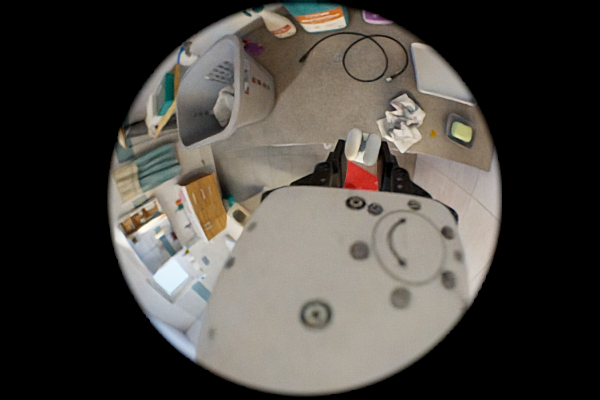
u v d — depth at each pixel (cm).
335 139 41.8
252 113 34.4
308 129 43.7
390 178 7.9
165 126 89.1
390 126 32.7
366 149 9.1
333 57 28.3
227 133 29.2
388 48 20.0
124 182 69.6
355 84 30.9
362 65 26.7
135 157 83.1
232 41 16.3
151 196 114.5
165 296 121.3
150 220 108.7
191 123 43.3
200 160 179.7
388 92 28.1
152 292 95.5
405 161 104.8
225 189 231.6
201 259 184.6
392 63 22.5
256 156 170.5
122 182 66.6
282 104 42.6
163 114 46.6
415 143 31.3
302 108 40.9
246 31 27.1
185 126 41.4
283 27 22.0
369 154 9.0
